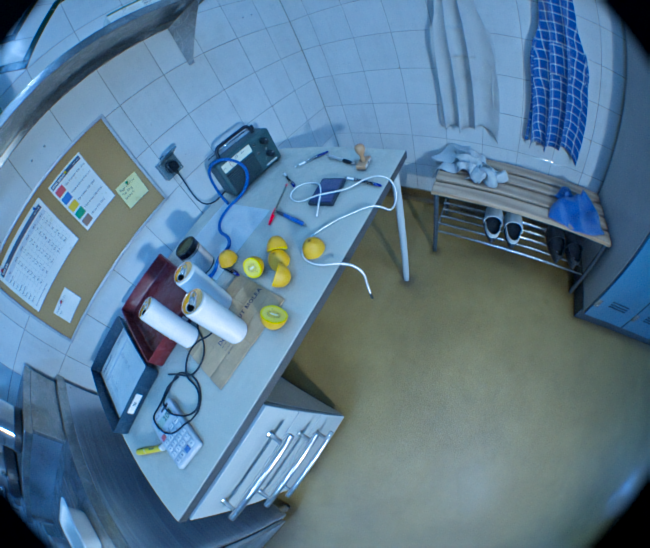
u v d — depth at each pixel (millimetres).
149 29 412
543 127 663
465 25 504
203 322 406
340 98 1222
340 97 1216
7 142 182
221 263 626
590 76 306
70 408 411
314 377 1144
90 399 551
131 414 443
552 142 687
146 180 680
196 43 601
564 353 730
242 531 434
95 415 502
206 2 511
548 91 504
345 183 686
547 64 413
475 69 664
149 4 259
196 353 513
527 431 635
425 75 861
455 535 470
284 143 1176
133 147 608
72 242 503
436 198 1016
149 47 470
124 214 648
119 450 452
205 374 478
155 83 567
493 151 980
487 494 545
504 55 548
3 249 271
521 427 660
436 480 683
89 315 605
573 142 590
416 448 803
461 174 1009
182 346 544
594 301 612
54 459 239
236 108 885
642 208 277
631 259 359
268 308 482
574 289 815
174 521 325
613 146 428
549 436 563
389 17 673
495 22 441
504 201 824
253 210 761
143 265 769
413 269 1301
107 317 670
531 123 718
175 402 452
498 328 956
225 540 355
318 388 1106
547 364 752
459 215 1391
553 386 682
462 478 644
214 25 607
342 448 902
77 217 501
